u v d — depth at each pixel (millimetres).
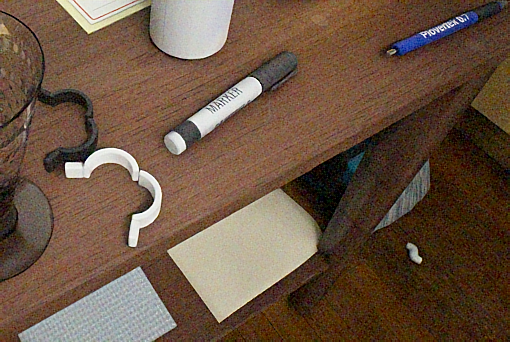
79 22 470
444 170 1195
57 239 339
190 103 409
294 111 402
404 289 1026
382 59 435
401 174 648
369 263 1061
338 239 808
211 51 435
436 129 590
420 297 1015
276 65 412
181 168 371
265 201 923
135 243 331
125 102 411
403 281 1036
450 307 1002
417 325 982
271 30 460
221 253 870
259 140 385
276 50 444
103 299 825
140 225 340
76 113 405
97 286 334
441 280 1035
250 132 390
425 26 459
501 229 1101
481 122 1203
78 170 361
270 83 407
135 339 786
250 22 467
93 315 814
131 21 472
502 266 1050
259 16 472
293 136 387
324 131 389
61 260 330
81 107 409
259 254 864
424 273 1045
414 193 1102
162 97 414
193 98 412
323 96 411
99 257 331
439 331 975
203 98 412
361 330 979
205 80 424
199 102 410
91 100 413
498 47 441
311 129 391
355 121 394
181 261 865
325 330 981
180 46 428
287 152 378
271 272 843
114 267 329
